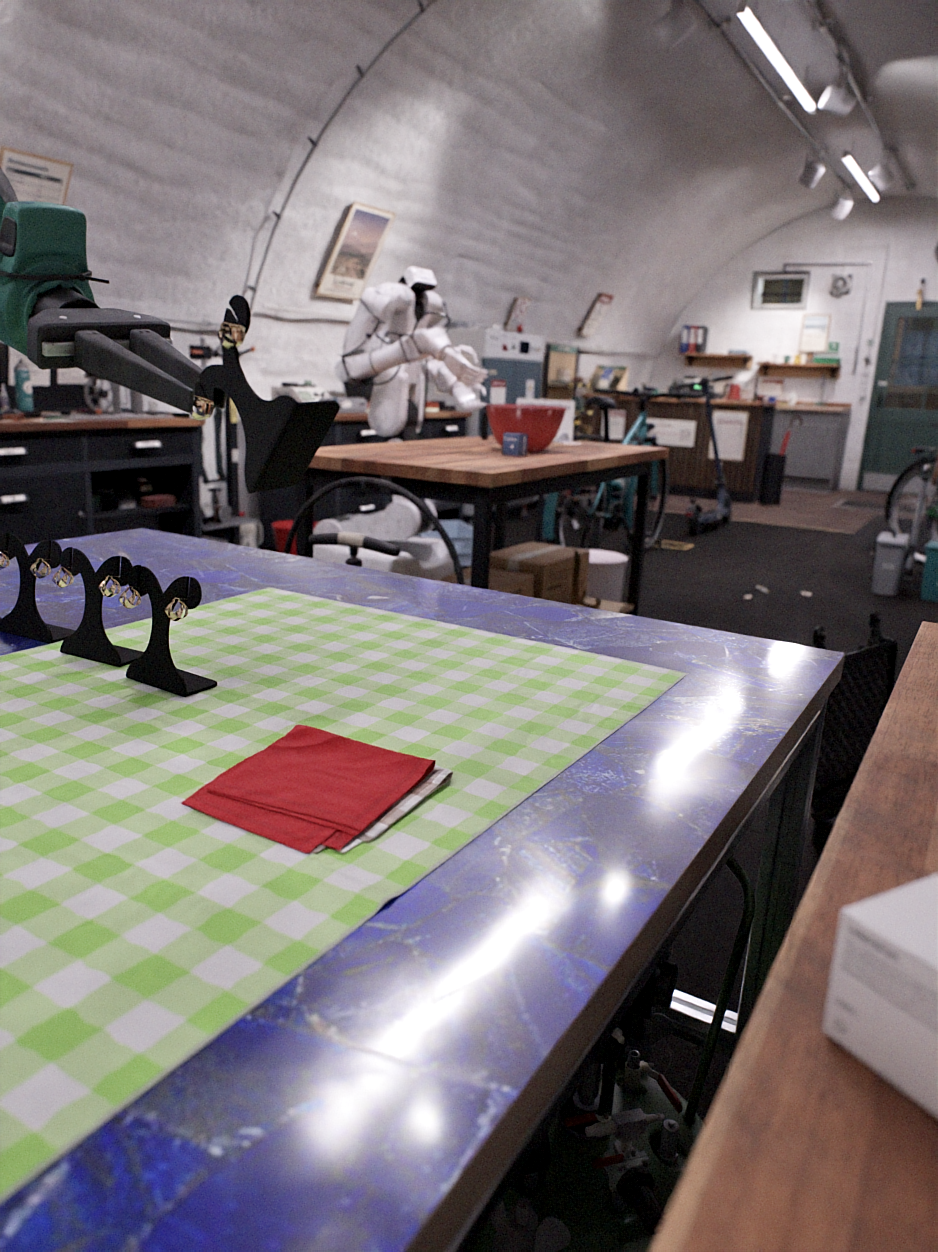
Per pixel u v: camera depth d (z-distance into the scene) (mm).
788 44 5409
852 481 10335
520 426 3029
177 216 4470
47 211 749
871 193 8543
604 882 588
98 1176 361
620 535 6637
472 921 540
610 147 6518
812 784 1160
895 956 322
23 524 3552
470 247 6554
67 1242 333
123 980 475
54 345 715
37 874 568
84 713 830
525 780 731
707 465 8907
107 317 762
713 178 7899
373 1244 338
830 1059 343
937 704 742
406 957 504
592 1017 488
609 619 1240
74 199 4004
